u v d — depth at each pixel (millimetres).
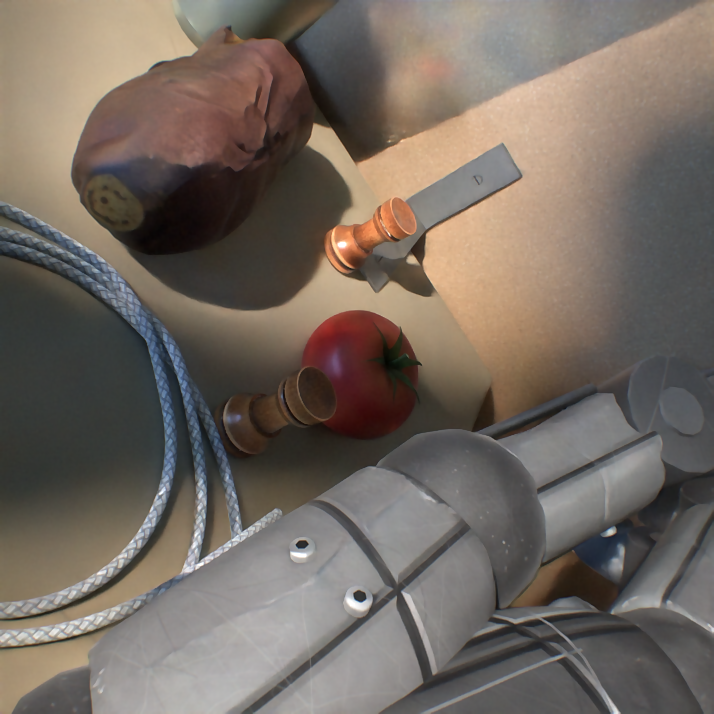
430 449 103
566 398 124
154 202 251
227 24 343
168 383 283
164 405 279
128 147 249
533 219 477
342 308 398
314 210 411
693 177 431
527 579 101
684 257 455
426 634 81
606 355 506
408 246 476
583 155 447
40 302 258
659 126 424
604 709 80
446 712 76
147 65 346
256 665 74
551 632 88
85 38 321
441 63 450
